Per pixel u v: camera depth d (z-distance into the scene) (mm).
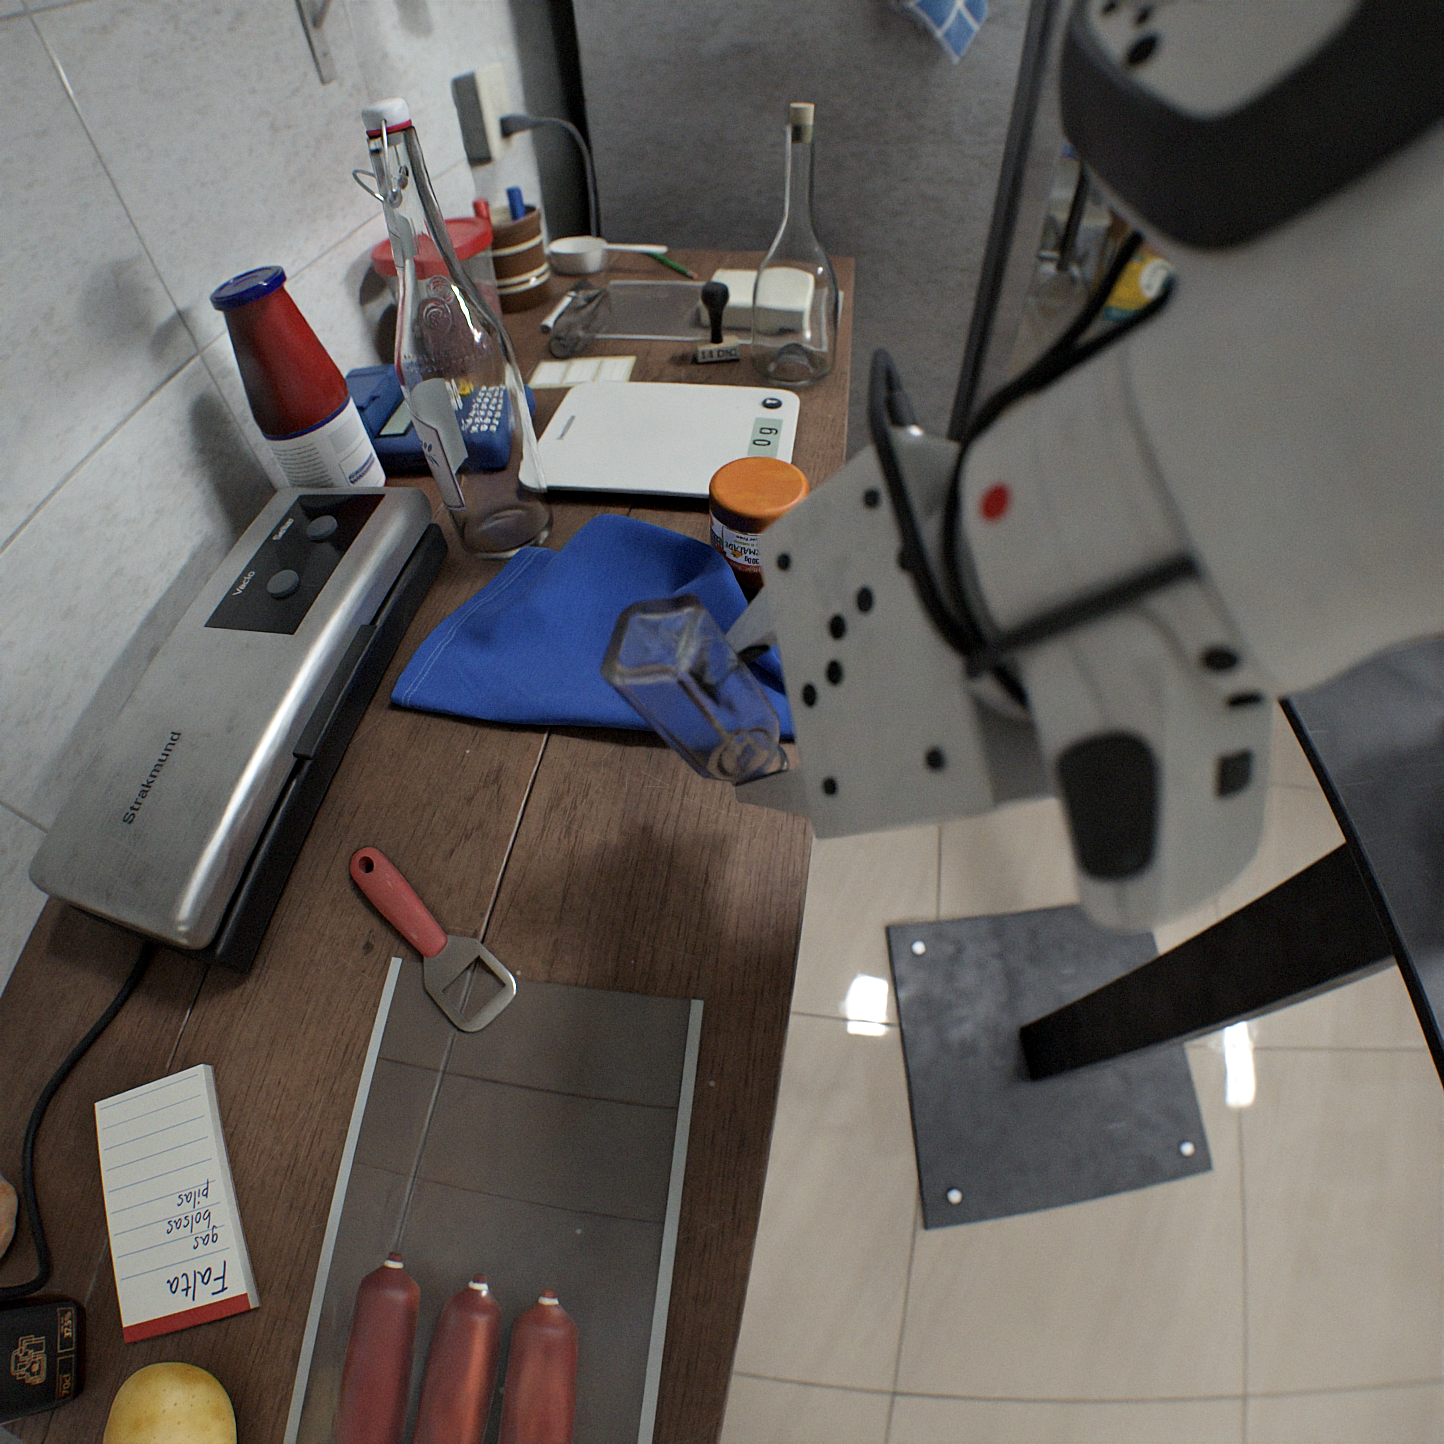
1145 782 124
